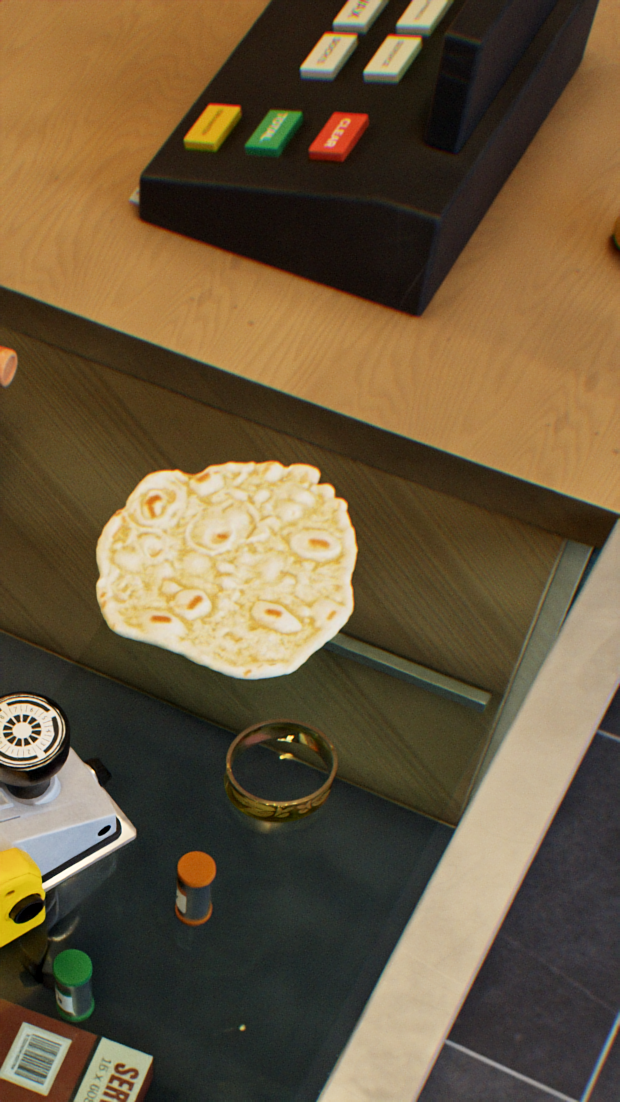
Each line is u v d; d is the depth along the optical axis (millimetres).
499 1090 1857
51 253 1193
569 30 1173
